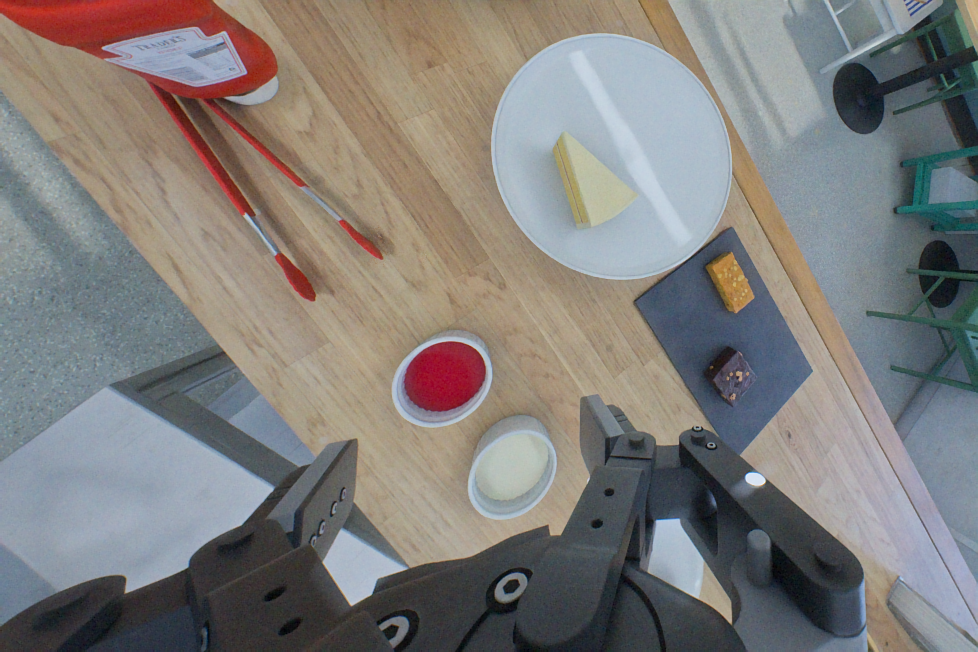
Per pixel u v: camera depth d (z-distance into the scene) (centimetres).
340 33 39.9
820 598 6.4
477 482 39.7
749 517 8.0
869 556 65.7
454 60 44.3
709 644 5.6
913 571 70.1
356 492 37.2
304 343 36.5
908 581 69.3
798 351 61.7
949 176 202.5
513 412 43.8
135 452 39.2
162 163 33.5
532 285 45.9
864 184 209.7
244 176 35.7
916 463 181.7
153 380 43.0
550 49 37.8
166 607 6.6
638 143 41.8
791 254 64.0
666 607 6.1
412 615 6.0
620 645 5.6
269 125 36.8
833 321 66.9
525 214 36.1
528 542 7.5
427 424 36.4
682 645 5.6
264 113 36.7
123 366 89.9
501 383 43.5
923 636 61.2
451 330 41.5
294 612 5.5
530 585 5.6
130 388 40.3
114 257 90.8
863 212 207.3
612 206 33.2
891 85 193.2
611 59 41.3
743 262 58.5
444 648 5.5
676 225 43.0
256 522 7.9
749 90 180.0
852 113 208.3
